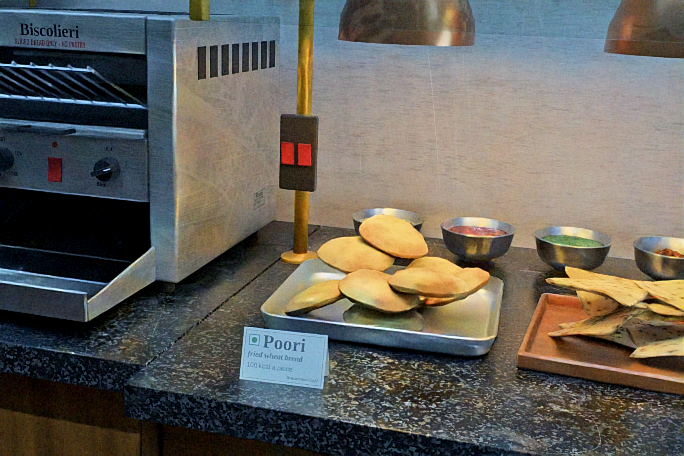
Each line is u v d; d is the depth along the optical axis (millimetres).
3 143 1196
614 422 872
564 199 1478
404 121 1524
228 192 1313
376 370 974
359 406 885
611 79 1409
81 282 1143
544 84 1441
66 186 1184
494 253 1372
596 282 1055
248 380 936
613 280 1106
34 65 1025
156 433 959
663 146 1412
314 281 1268
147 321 1095
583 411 893
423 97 1504
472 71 1469
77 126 1159
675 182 1420
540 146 1467
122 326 1075
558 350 1036
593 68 1413
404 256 1146
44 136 1175
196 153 1186
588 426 861
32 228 1285
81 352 993
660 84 1390
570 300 1188
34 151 1185
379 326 1052
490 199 1514
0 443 1096
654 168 1424
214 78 1218
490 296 1224
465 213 1533
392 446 843
